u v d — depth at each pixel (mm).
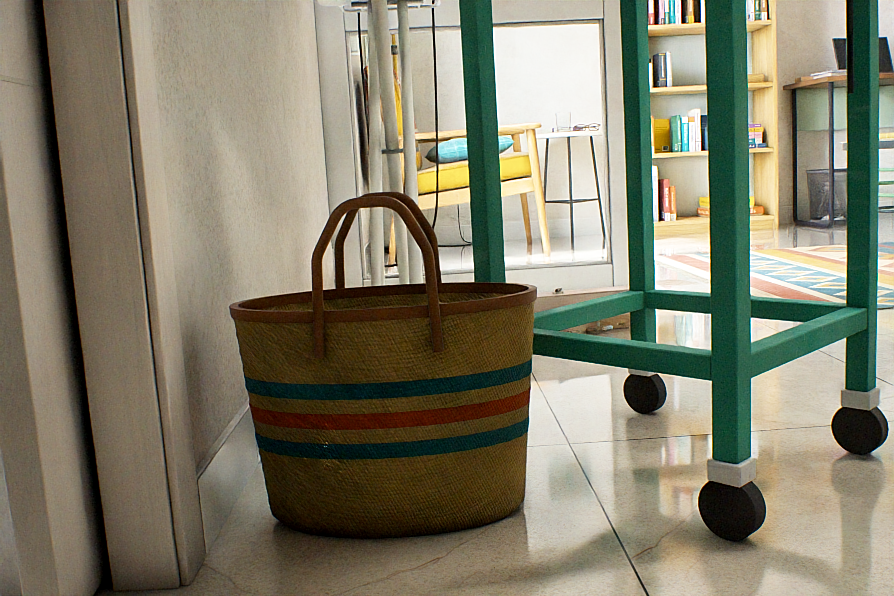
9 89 768
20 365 776
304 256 1991
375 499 993
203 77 1150
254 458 1278
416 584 891
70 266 882
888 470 1113
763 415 1382
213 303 1136
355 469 989
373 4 1572
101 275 858
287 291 1727
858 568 860
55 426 823
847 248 1145
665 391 1416
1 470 886
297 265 1878
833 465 1145
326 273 2392
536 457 1255
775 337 996
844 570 858
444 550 967
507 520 1039
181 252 1002
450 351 967
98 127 837
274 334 980
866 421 1162
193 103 1092
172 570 905
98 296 861
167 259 910
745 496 921
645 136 1363
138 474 889
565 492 1115
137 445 885
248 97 1447
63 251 867
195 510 953
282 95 1808
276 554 981
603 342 1029
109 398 877
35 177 812
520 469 1042
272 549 995
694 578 866
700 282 2831
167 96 980
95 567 894
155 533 899
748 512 921
